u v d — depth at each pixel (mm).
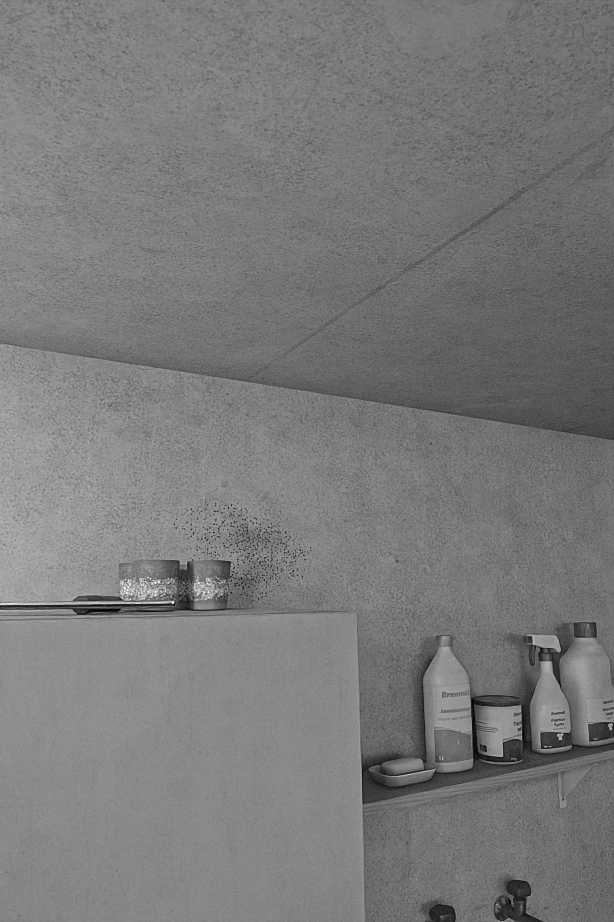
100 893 668
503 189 732
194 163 680
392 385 1421
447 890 1403
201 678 763
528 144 657
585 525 1838
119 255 861
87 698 697
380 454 1522
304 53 541
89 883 665
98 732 696
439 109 608
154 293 972
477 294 993
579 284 963
